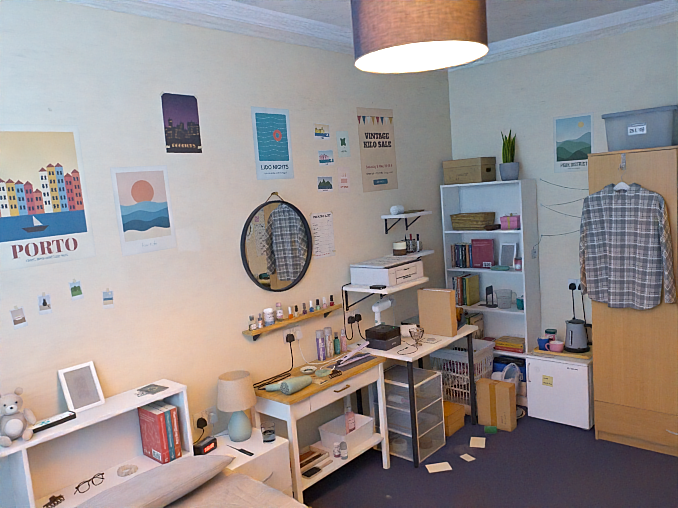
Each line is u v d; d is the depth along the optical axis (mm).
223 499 2255
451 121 4815
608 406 3696
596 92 4012
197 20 2926
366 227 4008
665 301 3274
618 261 3457
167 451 2613
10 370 2312
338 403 3827
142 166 2723
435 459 3702
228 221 3112
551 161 4295
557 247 4358
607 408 3703
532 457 3628
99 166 2569
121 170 2645
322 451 3432
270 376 3367
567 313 4379
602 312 3637
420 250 4291
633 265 3428
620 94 3910
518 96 4394
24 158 2333
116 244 2637
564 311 4393
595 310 3665
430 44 1763
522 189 4203
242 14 3065
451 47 1732
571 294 4337
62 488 2453
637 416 3583
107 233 2604
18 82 2310
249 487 2327
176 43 2847
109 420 2604
